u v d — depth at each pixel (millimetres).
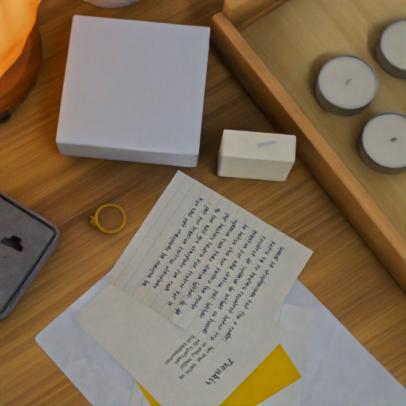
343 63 626
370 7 652
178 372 587
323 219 617
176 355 590
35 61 632
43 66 648
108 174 626
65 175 626
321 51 642
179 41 615
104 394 585
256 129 635
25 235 597
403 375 589
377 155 608
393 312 600
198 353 590
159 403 582
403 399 584
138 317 597
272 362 589
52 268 608
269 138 585
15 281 585
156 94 604
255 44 644
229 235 613
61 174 626
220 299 599
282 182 624
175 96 604
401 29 633
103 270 608
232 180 625
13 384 587
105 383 587
